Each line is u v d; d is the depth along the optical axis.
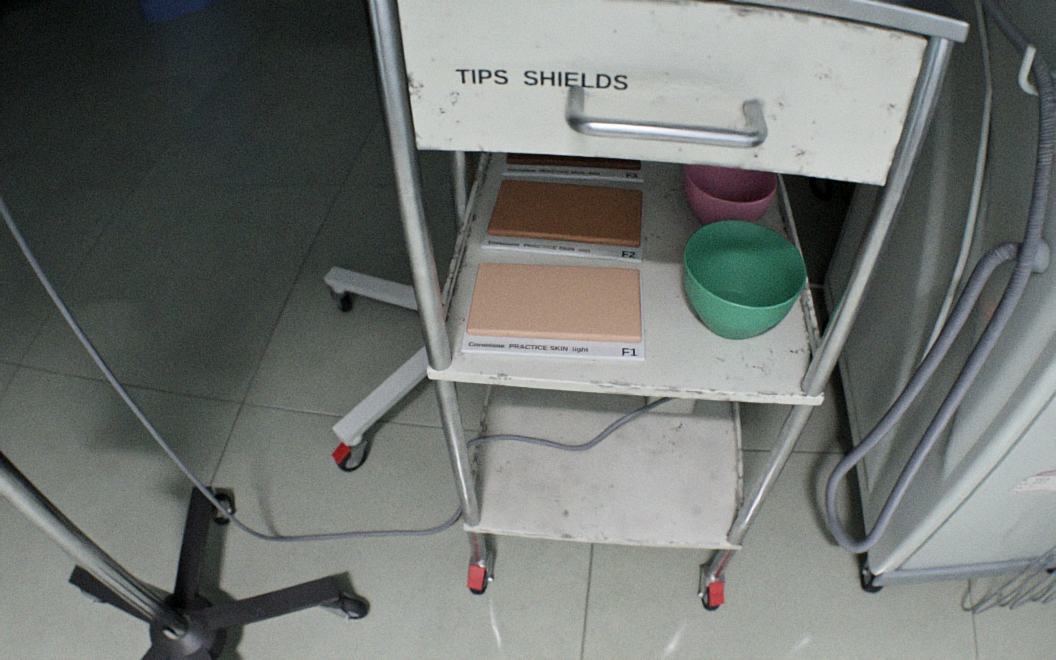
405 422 1.087
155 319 1.257
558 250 0.645
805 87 0.336
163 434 1.072
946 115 0.637
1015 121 0.482
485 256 0.649
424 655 0.830
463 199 0.910
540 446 0.849
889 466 0.758
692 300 0.549
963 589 0.822
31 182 1.658
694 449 0.836
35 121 1.937
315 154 1.610
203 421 1.091
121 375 1.161
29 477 0.999
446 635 0.850
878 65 0.316
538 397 0.899
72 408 1.107
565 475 0.820
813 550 0.903
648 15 0.322
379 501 0.991
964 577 0.729
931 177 0.673
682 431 0.855
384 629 0.855
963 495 0.581
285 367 1.168
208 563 0.914
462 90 0.368
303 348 1.196
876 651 0.782
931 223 0.677
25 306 1.300
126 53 2.224
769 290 0.582
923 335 0.700
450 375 0.561
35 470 1.010
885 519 0.685
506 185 0.702
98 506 0.969
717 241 0.586
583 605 0.874
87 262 1.389
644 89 0.353
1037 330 0.455
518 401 0.896
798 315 0.587
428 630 0.855
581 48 0.341
